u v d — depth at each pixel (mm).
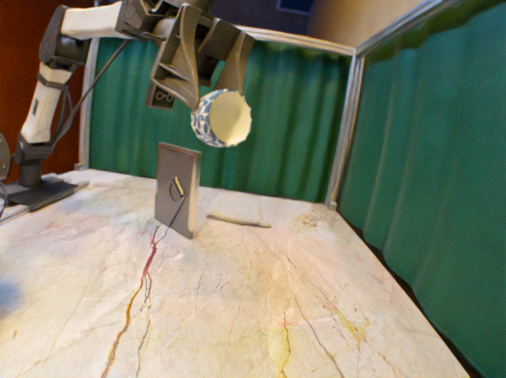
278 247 551
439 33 391
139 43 826
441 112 402
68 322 243
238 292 378
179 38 251
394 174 575
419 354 265
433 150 422
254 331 301
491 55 263
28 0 1897
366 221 700
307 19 4222
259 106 886
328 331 312
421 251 429
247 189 964
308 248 565
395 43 590
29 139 479
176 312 311
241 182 944
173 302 329
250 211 690
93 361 205
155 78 280
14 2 1723
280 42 795
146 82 859
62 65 451
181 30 243
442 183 396
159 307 313
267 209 796
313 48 796
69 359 197
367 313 355
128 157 936
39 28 2240
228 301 353
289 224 697
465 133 333
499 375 184
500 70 248
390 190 585
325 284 428
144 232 516
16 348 180
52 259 349
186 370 226
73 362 195
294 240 598
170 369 223
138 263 403
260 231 623
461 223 320
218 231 586
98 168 936
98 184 767
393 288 429
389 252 527
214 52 309
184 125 903
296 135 911
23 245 358
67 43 419
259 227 646
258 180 950
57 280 307
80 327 243
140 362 222
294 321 328
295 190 948
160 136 903
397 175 566
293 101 872
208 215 642
